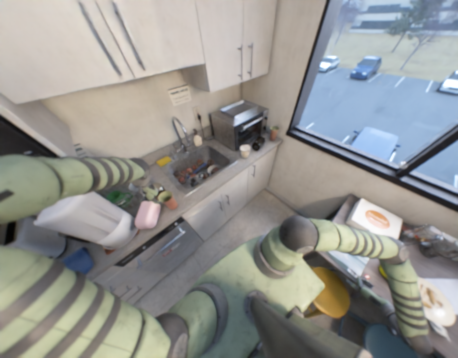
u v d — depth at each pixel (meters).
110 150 0.917
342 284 0.983
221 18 0.667
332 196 1.290
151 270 1.075
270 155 1.445
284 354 0.103
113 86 0.762
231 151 1.250
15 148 0.434
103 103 0.772
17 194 0.167
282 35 0.882
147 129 0.999
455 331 0.634
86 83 0.497
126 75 0.555
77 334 0.167
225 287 0.508
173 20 0.559
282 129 1.278
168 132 1.117
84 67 0.475
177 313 0.380
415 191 0.826
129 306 0.246
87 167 0.265
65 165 0.234
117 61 0.518
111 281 0.842
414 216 0.909
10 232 0.636
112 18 0.458
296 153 1.315
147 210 0.778
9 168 0.173
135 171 0.396
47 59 0.420
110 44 0.485
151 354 0.236
